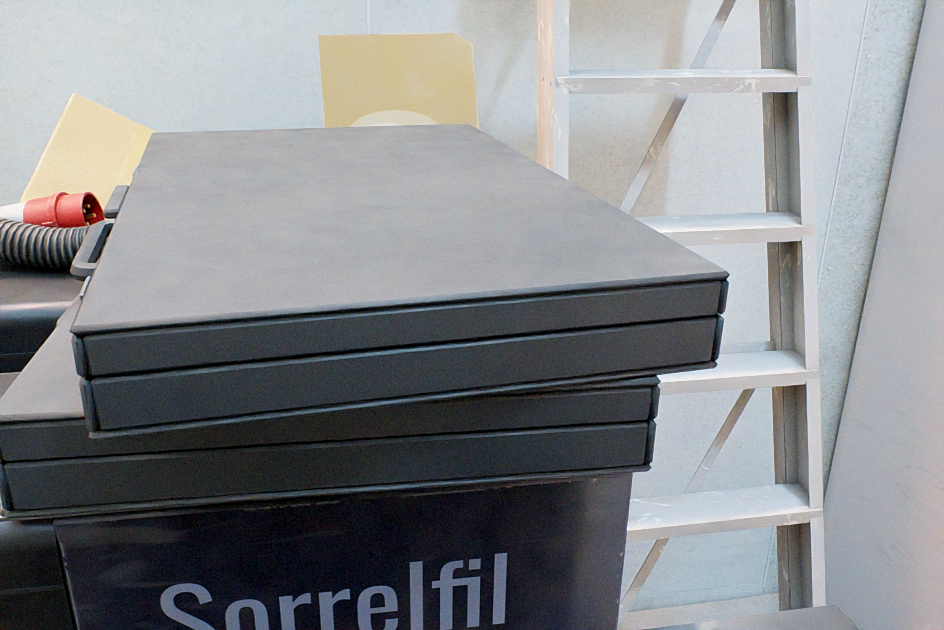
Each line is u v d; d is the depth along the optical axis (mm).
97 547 537
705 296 465
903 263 1956
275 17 1616
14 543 528
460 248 497
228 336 398
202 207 578
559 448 480
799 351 1552
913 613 1991
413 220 554
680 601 2380
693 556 2329
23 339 871
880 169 1985
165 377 397
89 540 535
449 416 461
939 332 1855
